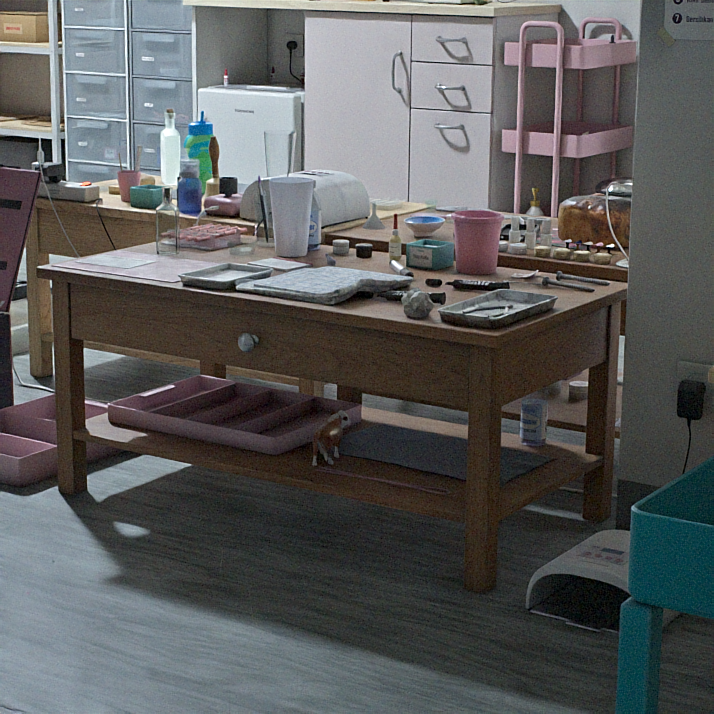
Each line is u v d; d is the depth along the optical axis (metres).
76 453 3.366
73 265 3.292
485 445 2.829
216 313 3.094
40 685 2.517
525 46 5.717
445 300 2.977
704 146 2.965
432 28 5.891
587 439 3.233
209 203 3.905
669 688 2.530
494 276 3.239
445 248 3.309
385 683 2.537
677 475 3.113
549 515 3.290
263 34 6.829
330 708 2.452
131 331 3.215
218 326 3.098
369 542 3.131
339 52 6.117
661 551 0.864
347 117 6.152
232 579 2.943
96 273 3.226
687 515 0.939
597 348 3.140
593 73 6.108
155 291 3.132
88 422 3.410
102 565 3.002
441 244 3.348
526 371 2.914
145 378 4.284
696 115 2.962
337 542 3.130
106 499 3.356
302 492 3.411
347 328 2.942
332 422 3.168
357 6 6.016
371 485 3.034
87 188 4.076
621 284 3.176
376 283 3.045
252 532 3.178
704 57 2.934
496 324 2.793
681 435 3.094
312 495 3.393
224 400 3.571
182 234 3.521
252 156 6.395
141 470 3.541
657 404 3.108
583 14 6.085
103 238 4.084
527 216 3.955
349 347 2.947
